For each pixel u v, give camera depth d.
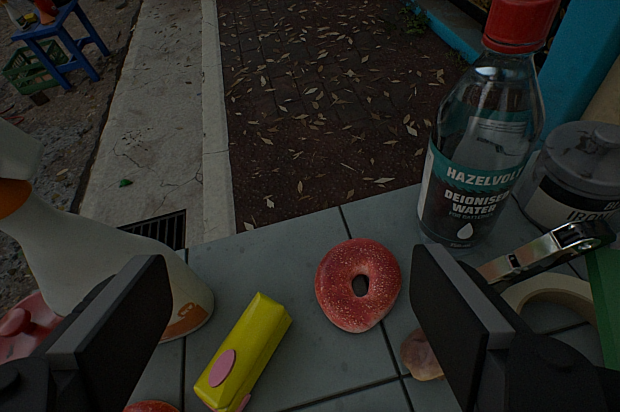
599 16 0.633
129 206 1.316
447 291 0.075
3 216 0.186
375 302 0.310
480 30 1.290
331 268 0.333
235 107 1.303
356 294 0.339
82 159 1.890
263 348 0.286
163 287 0.094
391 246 0.367
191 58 2.052
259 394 0.295
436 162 0.268
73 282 0.238
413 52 1.354
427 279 0.086
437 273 0.080
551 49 0.759
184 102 1.740
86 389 0.062
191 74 1.922
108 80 2.465
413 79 1.242
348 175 0.986
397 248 0.364
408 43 1.411
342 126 1.134
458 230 0.305
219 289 0.366
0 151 0.162
